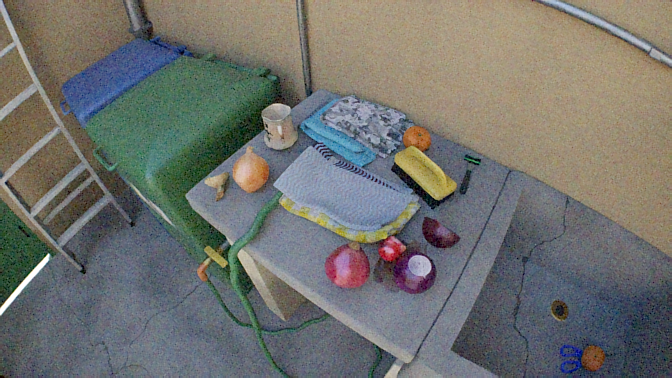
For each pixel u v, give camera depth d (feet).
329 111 2.666
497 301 2.510
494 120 2.263
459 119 2.466
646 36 1.149
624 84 1.425
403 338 1.630
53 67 3.720
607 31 1.263
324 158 2.398
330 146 2.540
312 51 2.943
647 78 1.286
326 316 4.348
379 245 1.903
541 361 2.114
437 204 2.189
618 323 2.186
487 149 2.473
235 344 4.127
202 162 2.670
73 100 3.121
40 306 4.224
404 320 1.697
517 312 2.424
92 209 4.687
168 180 2.354
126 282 4.701
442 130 2.646
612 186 1.873
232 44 3.603
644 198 1.712
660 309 1.773
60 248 4.230
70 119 4.408
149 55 3.577
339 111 2.679
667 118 1.307
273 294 3.608
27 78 3.378
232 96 2.776
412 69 2.432
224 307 3.721
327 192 2.222
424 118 2.684
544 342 2.216
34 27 3.098
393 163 2.474
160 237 5.303
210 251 3.013
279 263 1.954
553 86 1.787
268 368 3.915
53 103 3.993
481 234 2.044
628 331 2.108
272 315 4.421
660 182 1.553
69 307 4.296
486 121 2.315
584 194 2.089
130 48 3.867
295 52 3.085
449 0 1.863
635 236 1.892
